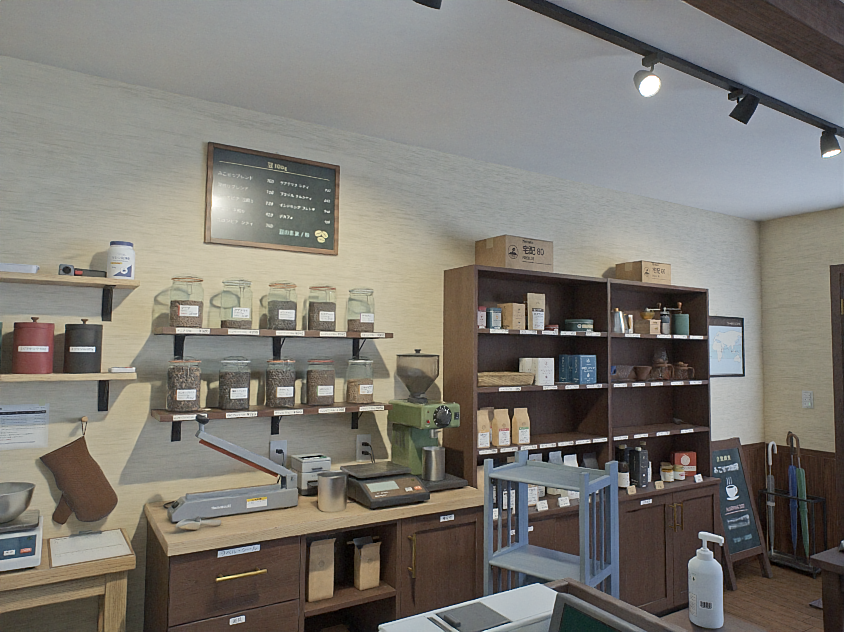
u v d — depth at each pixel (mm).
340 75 2120
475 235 3013
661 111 2411
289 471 2135
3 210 1977
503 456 3032
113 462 2114
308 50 1944
